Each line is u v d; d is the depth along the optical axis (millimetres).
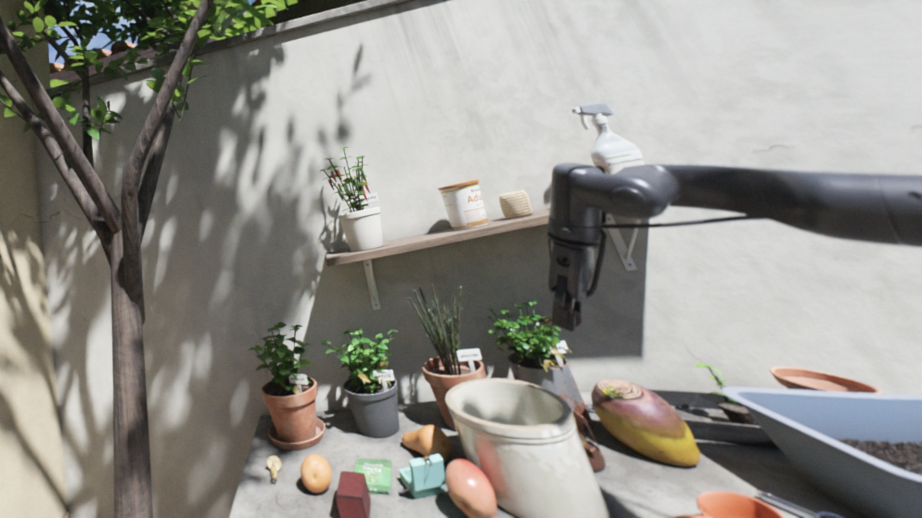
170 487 1224
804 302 935
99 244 1503
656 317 988
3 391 1187
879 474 602
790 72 1036
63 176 1128
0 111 1525
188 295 1366
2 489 1090
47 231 1579
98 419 1344
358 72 1381
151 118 927
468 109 1247
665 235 1021
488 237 1145
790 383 828
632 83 1122
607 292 1026
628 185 590
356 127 1341
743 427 789
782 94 1029
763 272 961
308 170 1354
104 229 1057
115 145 1581
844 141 982
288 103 1427
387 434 949
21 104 1221
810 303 933
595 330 1015
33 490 1188
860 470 621
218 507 1171
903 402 715
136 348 916
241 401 1232
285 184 1365
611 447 799
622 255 1033
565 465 652
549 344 890
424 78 1311
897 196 448
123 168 1548
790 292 943
